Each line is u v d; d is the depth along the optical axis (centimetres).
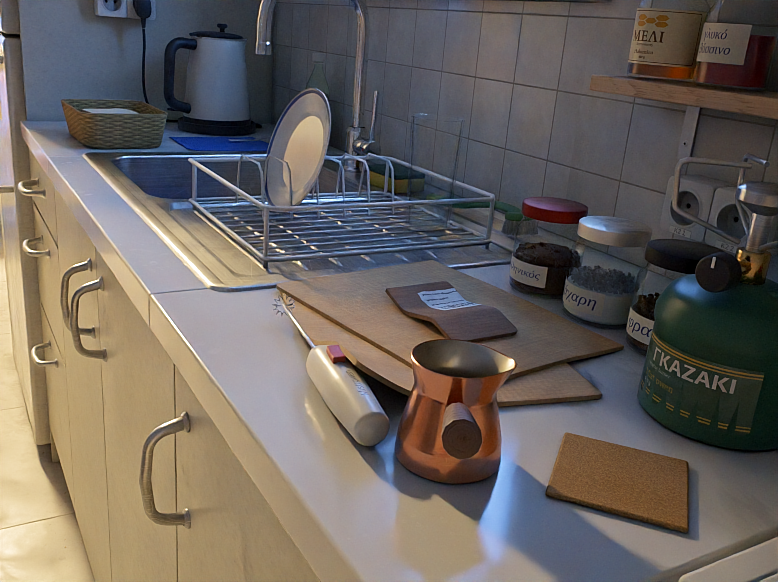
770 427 54.7
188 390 72.4
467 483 48.8
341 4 163.2
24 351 206.9
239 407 55.8
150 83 186.0
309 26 177.8
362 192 124.0
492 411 48.9
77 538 177.0
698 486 50.6
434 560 41.5
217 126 174.9
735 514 47.9
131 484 104.0
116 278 98.7
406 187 130.3
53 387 183.5
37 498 189.9
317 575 44.7
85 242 118.2
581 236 76.6
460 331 69.0
